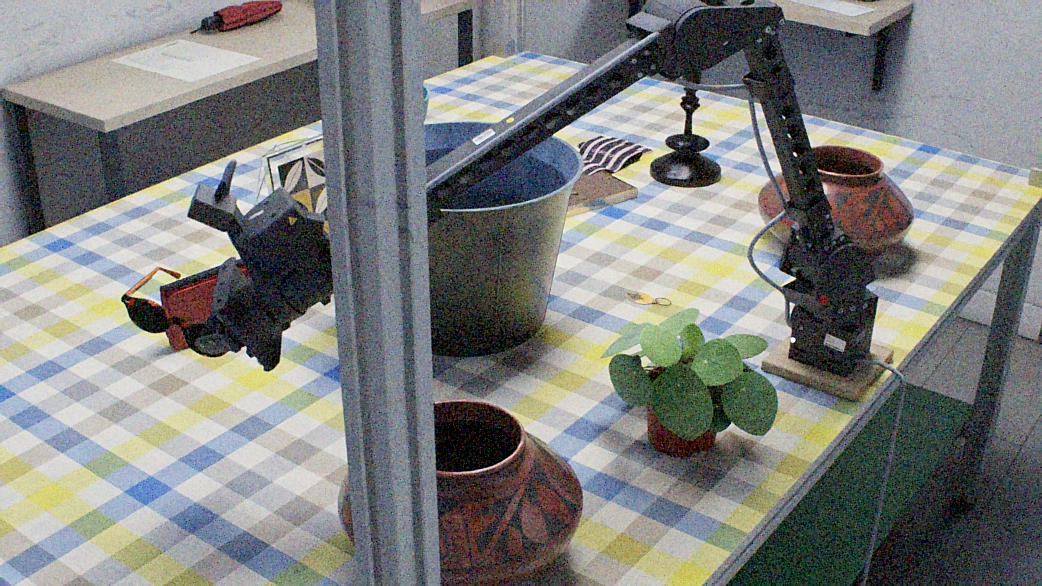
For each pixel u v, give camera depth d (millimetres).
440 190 1282
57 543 1262
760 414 1367
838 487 2262
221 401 1519
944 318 1766
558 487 1203
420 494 755
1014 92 3018
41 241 1929
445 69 3877
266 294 1228
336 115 630
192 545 1268
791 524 2163
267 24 3003
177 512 1318
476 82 2662
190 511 1320
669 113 2497
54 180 2780
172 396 1526
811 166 1431
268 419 1485
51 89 2557
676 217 2034
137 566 1235
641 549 1277
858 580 2373
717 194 2124
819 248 1476
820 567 2058
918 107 3193
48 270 1836
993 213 2075
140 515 1311
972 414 2476
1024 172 2252
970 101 3099
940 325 1815
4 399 1510
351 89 629
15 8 2554
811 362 1581
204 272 1626
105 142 2403
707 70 3536
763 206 1888
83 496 1337
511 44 2828
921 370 3092
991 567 2402
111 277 1817
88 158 2844
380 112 617
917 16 3095
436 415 1251
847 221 1802
